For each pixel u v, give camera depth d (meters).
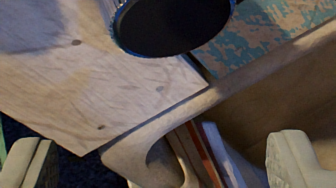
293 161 0.158
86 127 0.515
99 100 0.498
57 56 0.446
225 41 0.509
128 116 0.526
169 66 0.502
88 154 1.754
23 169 0.149
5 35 0.414
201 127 0.855
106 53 0.464
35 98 0.467
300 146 0.165
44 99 0.472
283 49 0.555
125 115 0.524
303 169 0.152
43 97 0.470
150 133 0.555
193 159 0.730
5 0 0.395
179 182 0.644
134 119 0.533
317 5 0.524
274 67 0.561
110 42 0.457
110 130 0.530
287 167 0.154
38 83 0.457
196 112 0.561
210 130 0.856
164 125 0.555
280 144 0.167
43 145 0.162
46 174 0.152
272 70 0.563
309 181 0.146
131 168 0.582
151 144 0.568
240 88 0.562
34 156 0.156
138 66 0.488
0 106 0.458
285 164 0.156
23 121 0.479
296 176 0.150
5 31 0.412
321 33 0.555
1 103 0.456
